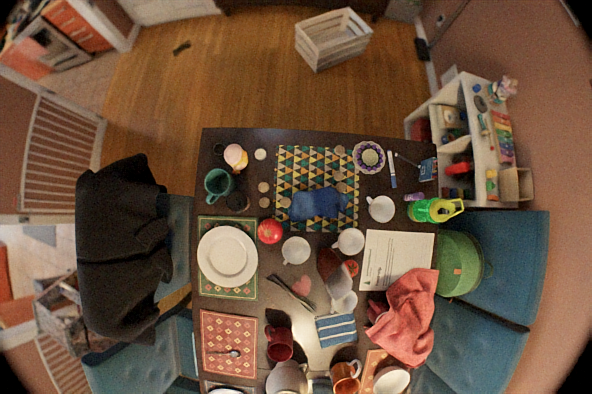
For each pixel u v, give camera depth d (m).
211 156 0.702
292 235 0.678
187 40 1.555
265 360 0.633
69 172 1.157
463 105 1.063
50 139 0.902
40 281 0.954
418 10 1.396
